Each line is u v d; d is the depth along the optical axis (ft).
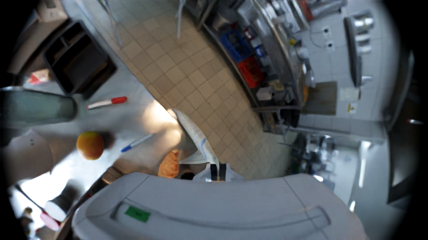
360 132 1.876
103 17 1.478
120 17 1.825
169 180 0.251
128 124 0.811
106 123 0.697
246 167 6.059
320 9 0.915
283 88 4.058
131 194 0.176
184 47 3.311
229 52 3.505
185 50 3.356
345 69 1.754
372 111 1.412
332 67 2.154
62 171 0.426
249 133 5.668
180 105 3.664
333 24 1.145
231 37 3.167
